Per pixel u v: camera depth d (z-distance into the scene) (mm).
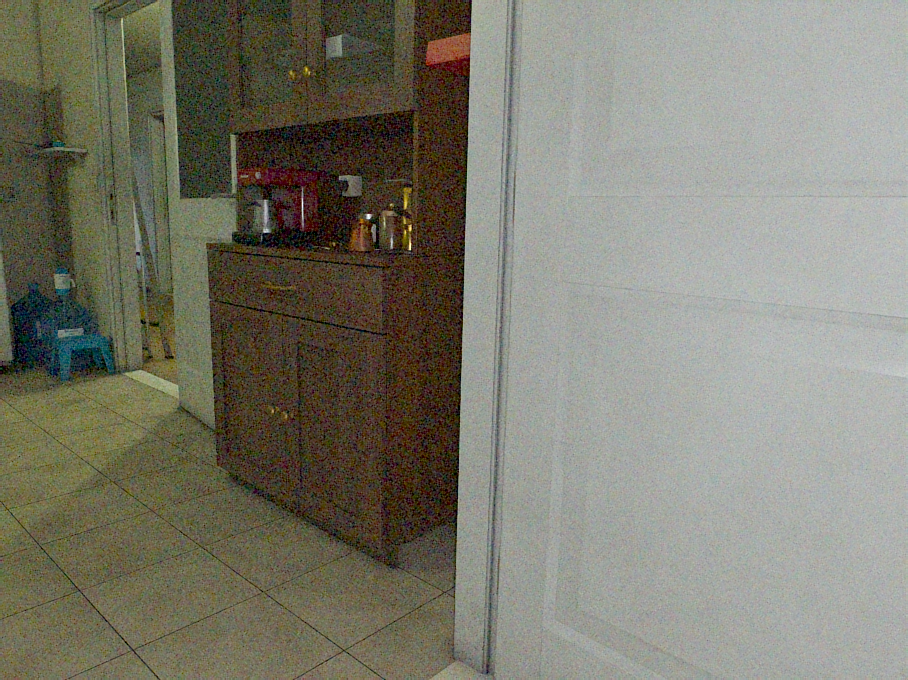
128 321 3914
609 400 1057
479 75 1204
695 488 970
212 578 1740
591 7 1001
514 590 1250
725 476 936
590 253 1045
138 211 4031
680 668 1030
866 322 788
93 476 2384
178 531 1991
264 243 2118
